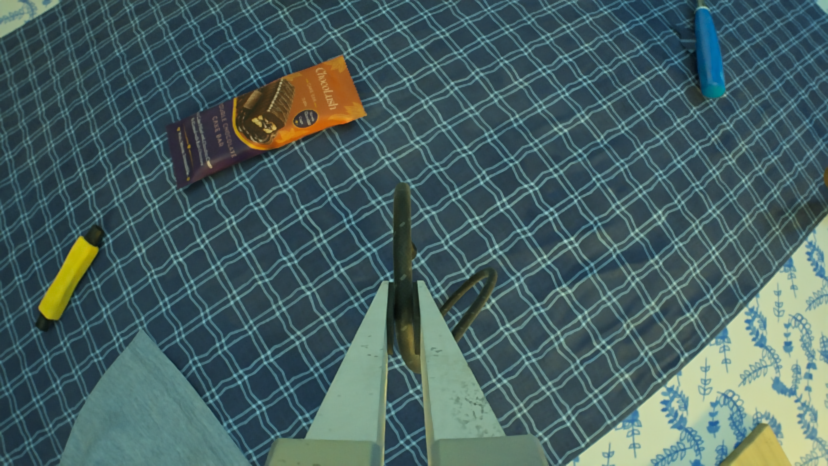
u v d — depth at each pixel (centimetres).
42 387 37.2
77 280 38.7
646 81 45.8
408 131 43.7
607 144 44.0
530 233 41.8
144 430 36.6
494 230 41.8
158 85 44.6
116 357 38.3
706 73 43.5
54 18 47.0
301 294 40.1
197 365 38.5
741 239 42.2
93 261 40.2
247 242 41.0
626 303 40.6
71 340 38.4
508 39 46.4
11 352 37.8
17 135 43.2
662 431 38.1
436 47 45.9
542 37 46.6
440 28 46.4
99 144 43.0
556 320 40.1
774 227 42.6
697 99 45.6
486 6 47.3
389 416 38.1
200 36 46.0
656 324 40.2
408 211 17.8
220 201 41.8
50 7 47.6
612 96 45.2
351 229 41.5
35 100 44.3
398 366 39.0
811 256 42.2
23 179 42.0
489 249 41.4
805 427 38.1
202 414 37.3
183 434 36.8
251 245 41.0
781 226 42.7
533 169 43.1
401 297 16.9
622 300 40.6
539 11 47.4
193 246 40.8
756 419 38.3
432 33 46.3
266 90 41.8
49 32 46.5
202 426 37.1
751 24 48.8
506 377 39.0
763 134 45.1
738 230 42.4
